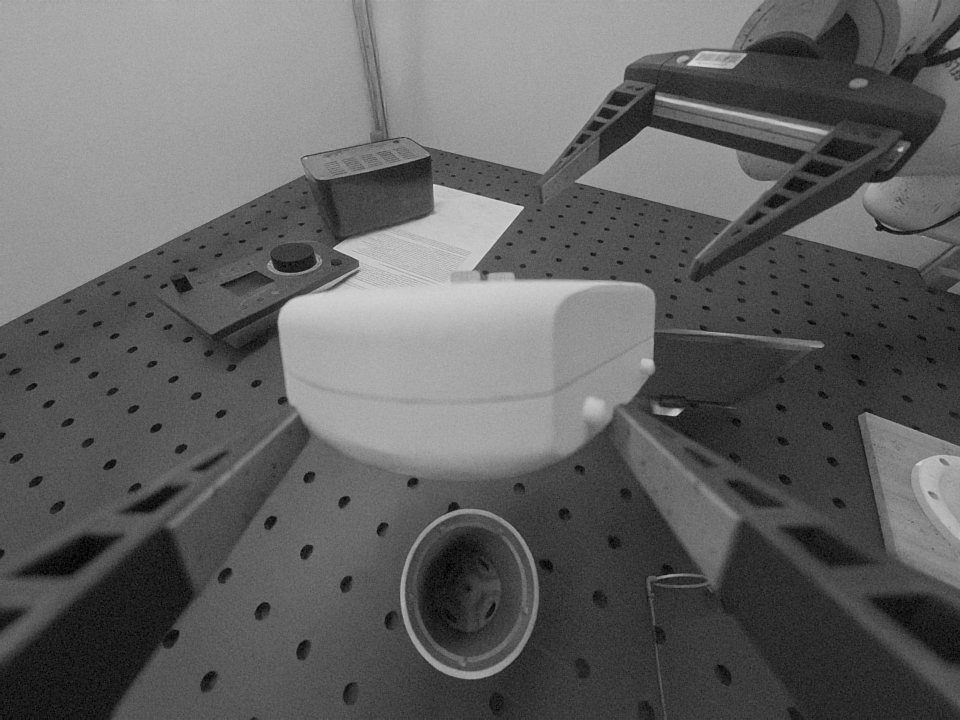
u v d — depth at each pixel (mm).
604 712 239
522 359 60
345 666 253
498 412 61
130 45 481
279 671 250
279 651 258
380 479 345
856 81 133
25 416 384
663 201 731
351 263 542
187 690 243
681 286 551
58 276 510
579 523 320
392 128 947
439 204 719
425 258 592
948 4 155
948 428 388
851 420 394
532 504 331
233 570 292
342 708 238
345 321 66
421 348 59
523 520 321
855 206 582
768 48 160
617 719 236
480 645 230
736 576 53
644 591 286
